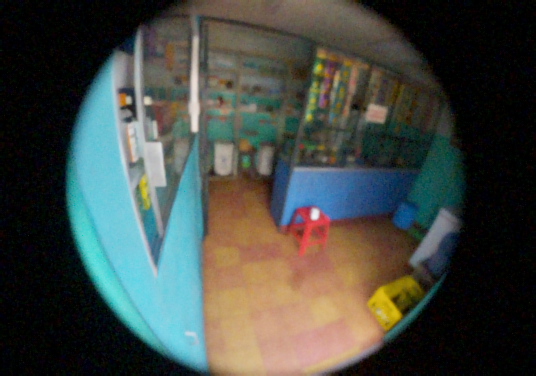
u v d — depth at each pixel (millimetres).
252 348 1110
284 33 1285
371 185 2388
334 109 1722
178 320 457
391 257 2063
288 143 3706
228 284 1554
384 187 2501
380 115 1903
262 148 3419
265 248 2006
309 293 1564
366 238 2359
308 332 1249
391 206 2790
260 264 1801
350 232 2445
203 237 1968
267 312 1369
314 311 1411
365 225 2635
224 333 1179
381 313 1314
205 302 1371
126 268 193
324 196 2217
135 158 356
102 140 154
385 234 2478
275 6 1663
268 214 2595
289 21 2106
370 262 1969
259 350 1103
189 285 755
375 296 1399
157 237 396
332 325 1308
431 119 2345
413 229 2495
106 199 162
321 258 1966
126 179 211
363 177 2267
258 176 3552
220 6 1811
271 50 2960
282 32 1278
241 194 3010
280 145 3514
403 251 2174
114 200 179
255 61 2978
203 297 1407
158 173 326
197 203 1655
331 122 1777
